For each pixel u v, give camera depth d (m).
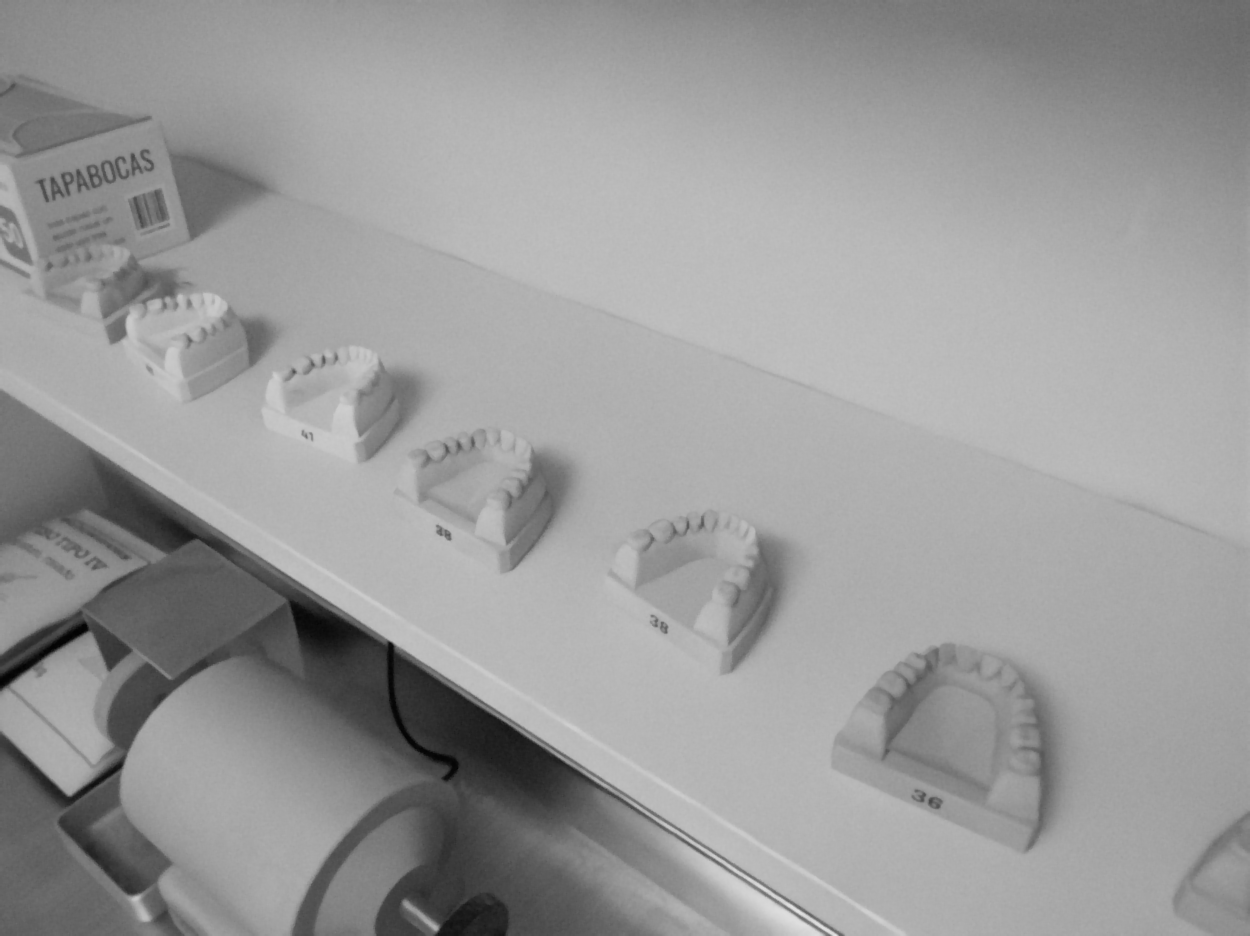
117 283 0.621
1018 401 0.509
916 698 0.368
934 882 0.335
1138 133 0.420
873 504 0.496
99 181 0.669
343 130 0.730
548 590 0.445
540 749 0.913
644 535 0.423
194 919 0.792
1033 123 0.443
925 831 0.350
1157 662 0.414
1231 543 0.475
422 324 0.639
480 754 0.993
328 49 0.699
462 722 0.984
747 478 0.512
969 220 0.481
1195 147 0.410
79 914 0.873
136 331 0.583
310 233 0.750
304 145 0.766
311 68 0.720
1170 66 0.402
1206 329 0.439
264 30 0.732
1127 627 0.430
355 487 0.504
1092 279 0.459
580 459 0.524
